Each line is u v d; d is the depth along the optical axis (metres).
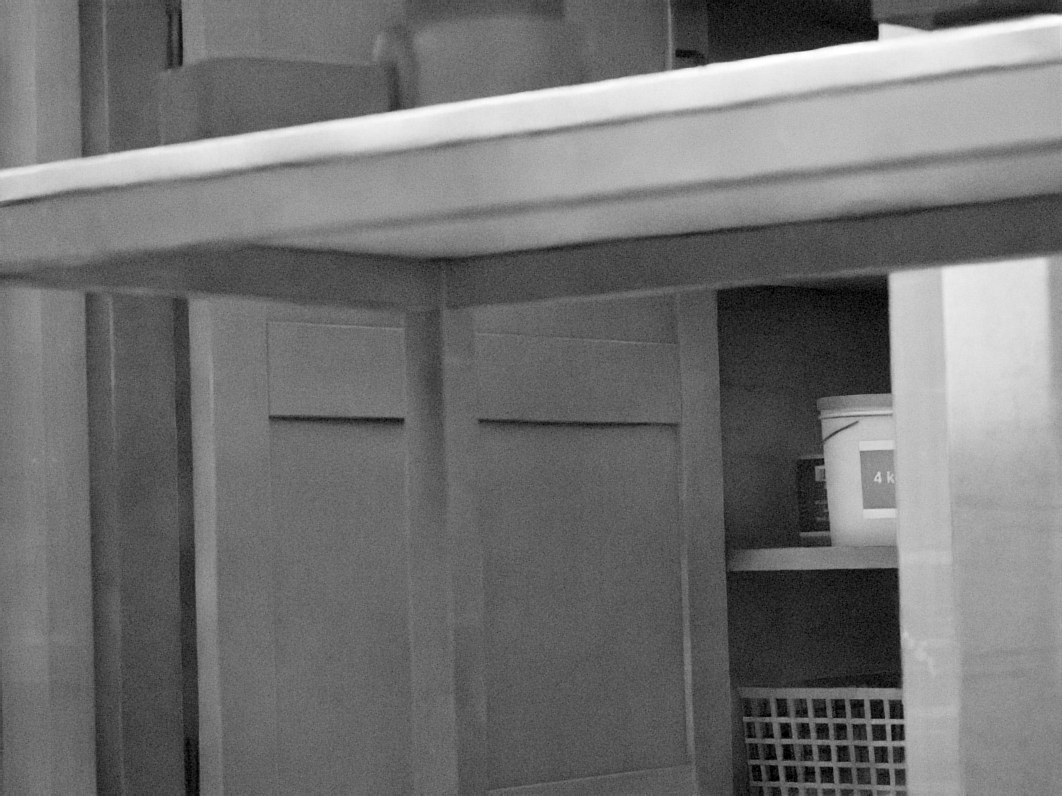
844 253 1.789
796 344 4.207
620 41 3.677
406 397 1.995
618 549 3.619
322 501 3.212
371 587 3.266
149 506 3.059
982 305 1.860
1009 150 1.238
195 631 3.255
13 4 3.044
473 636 1.986
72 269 1.717
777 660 4.128
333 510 3.225
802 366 4.216
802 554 3.816
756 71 1.302
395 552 3.300
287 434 3.175
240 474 3.104
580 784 3.523
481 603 1.995
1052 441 1.829
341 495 3.236
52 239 1.575
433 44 1.644
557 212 1.730
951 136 1.244
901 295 2.375
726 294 4.079
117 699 3.015
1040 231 1.709
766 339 4.149
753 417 4.114
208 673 3.072
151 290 1.774
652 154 1.337
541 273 1.930
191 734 3.241
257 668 3.108
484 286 1.959
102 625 3.031
